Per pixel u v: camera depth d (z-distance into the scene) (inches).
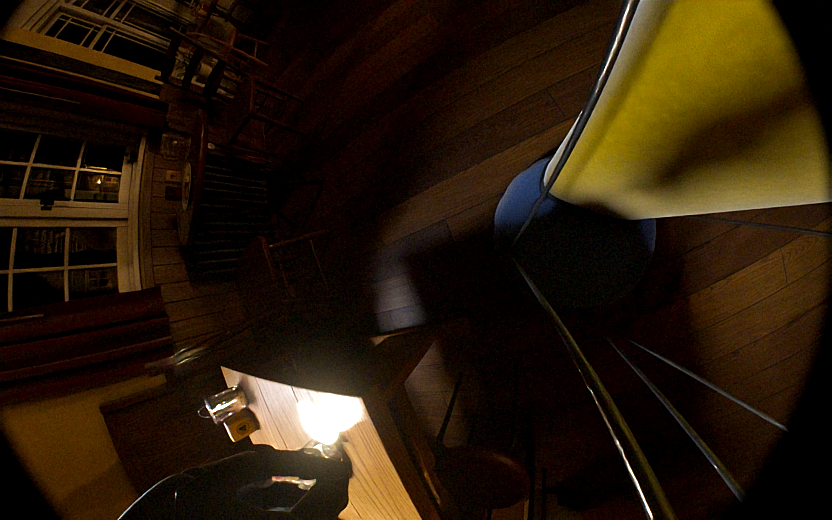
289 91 60.30
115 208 27.08
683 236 16.96
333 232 48.95
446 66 34.31
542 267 22.37
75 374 12.33
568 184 15.18
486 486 14.62
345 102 47.06
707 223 14.82
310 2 58.38
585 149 9.56
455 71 33.52
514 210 24.00
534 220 22.83
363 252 44.55
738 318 11.15
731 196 4.10
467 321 32.39
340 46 48.56
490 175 31.67
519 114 28.74
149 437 16.92
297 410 11.58
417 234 38.30
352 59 46.16
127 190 30.27
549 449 24.73
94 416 12.39
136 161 32.42
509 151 29.98
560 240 21.31
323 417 9.20
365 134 43.95
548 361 26.80
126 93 26.51
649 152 5.77
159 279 30.46
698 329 14.81
